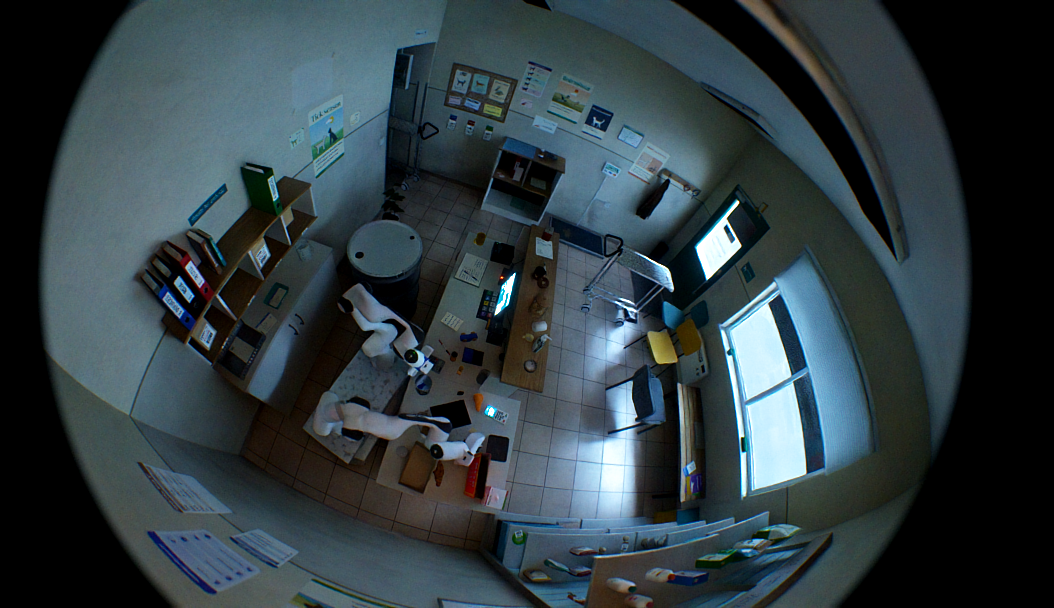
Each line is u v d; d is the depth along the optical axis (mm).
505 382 1598
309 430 1404
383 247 2218
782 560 464
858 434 675
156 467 311
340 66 1506
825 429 1027
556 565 1009
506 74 3027
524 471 2212
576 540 1225
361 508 1621
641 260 3055
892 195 192
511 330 1816
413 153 4048
